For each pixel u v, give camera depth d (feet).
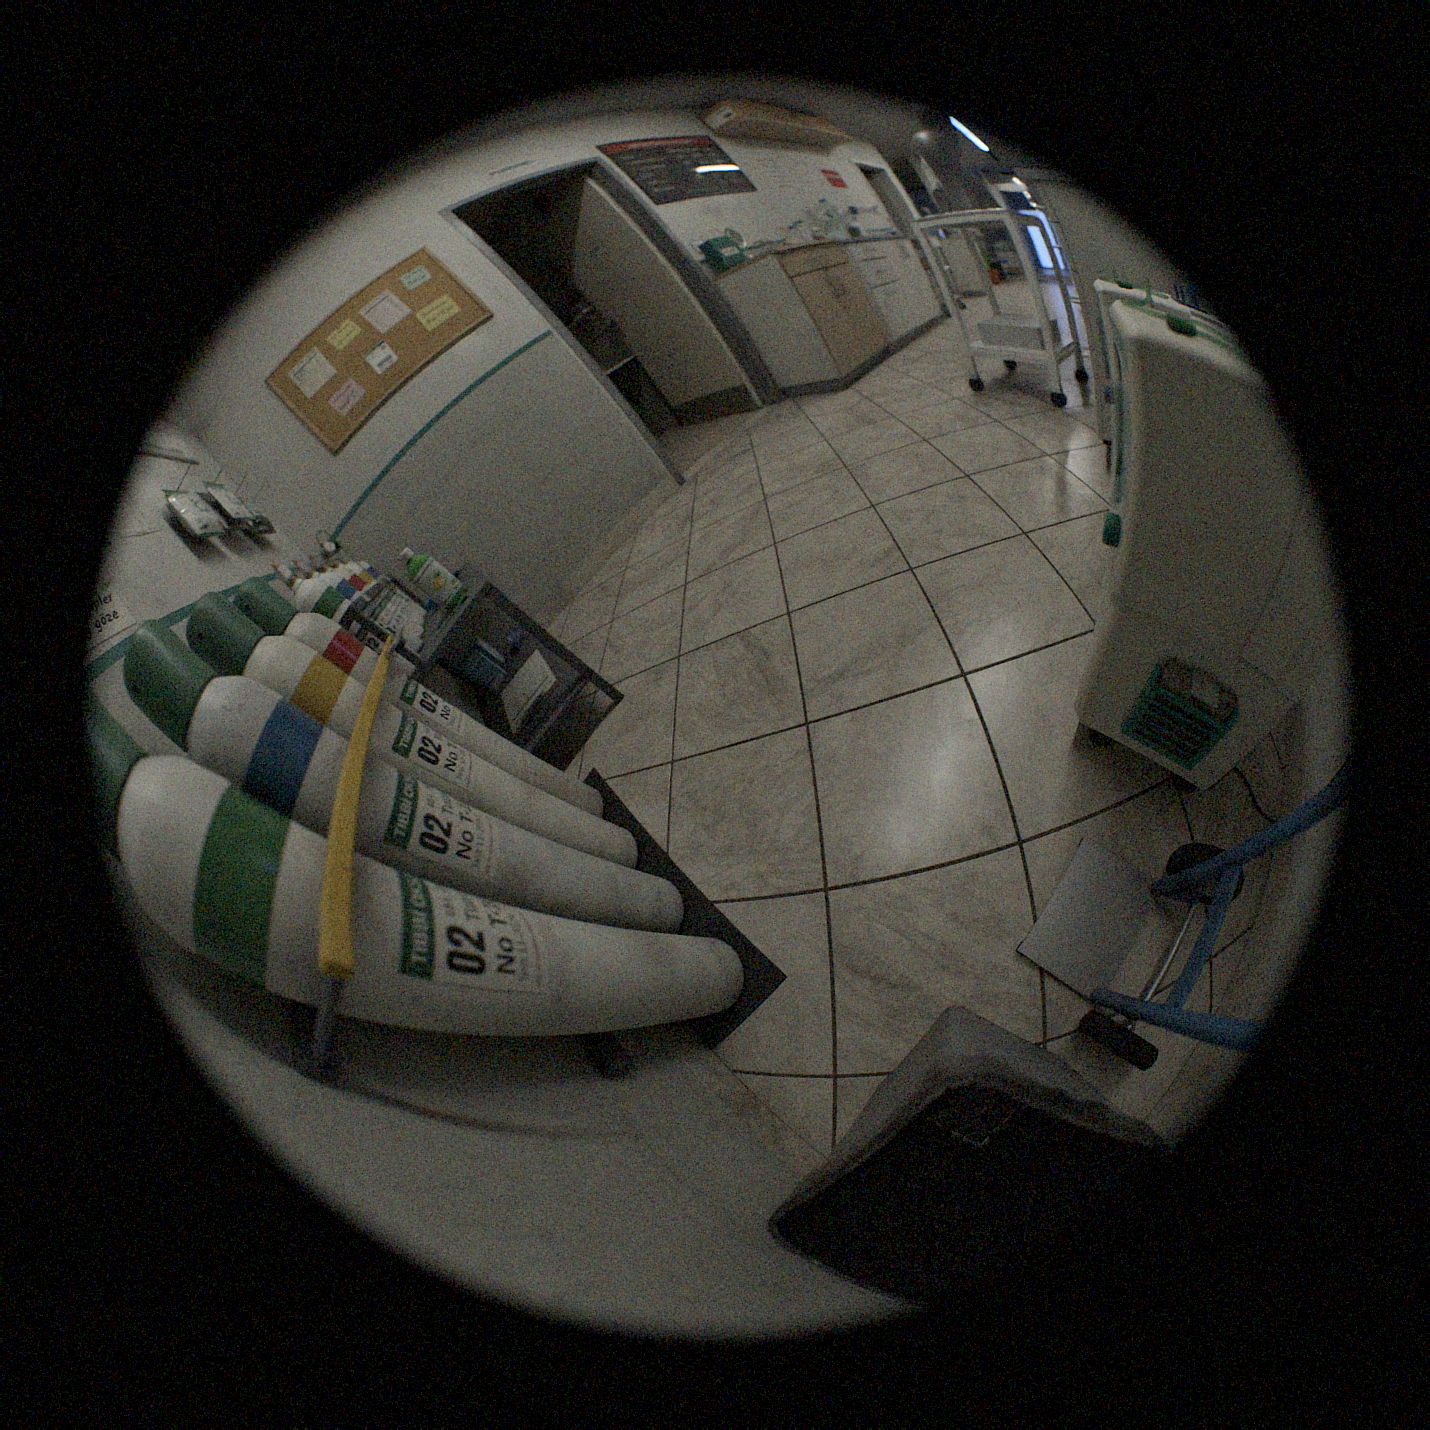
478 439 3.770
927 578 2.577
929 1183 0.524
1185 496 0.375
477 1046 0.847
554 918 1.178
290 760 0.681
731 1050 1.634
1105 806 1.301
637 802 2.905
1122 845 1.157
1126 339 0.230
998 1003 1.160
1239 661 0.445
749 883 2.156
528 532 4.804
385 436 2.923
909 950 1.538
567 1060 1.065
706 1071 1.463
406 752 1.386
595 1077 1.059
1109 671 1.029
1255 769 0.658
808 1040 1.504
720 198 3.059
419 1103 0.471
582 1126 0.773
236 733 0.518
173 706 0.316
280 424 1.718
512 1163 0.469
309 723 0.807
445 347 2.763
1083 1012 0.873
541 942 0.978
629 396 9.058
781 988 1.733
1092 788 1.385
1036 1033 0.961
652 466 5.501
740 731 2.760
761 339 5.130
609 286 4.850
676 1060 1.442
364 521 3.242
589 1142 0.713
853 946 1.688
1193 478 0.320
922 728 2.094
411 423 3.073
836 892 1.887
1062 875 1.297
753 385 6.592
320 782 0.764
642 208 2.733
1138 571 0.668
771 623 3.153
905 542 2.859
